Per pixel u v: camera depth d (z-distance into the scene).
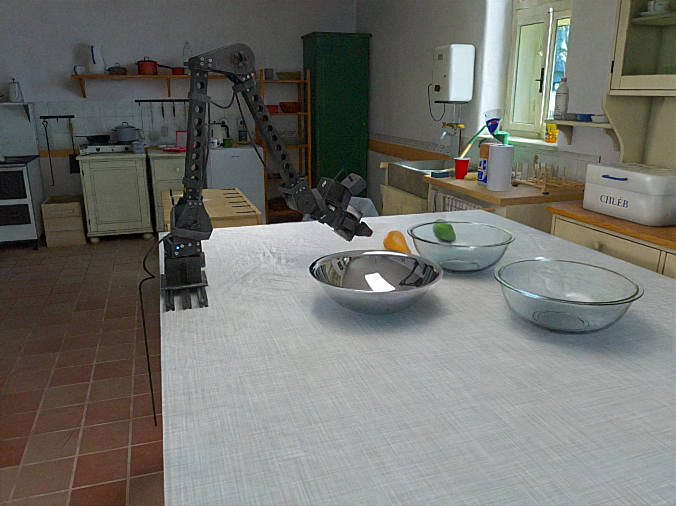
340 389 0.881
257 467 0.695
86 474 1.953
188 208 1.248
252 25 5.377
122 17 4.984
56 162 5.136
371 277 1.320
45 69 4.895
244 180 5.152
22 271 4.206
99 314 3.389
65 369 2.706
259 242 1.752
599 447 0.732
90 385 2.561
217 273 1.449
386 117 5.205
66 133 5.089
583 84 2.801
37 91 4.922
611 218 2.187
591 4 2.695
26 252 4.715
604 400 0.846
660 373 0.928
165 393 0.867
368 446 0.737
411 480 0.672
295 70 5.636
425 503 0.633
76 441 2.141
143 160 4.894
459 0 3.823
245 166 5.119
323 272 1.254
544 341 1.052
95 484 1.905
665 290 1.325
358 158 5.638
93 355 2.855
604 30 2.635
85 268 4.284
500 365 0.959
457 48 3.607
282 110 5.469
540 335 1.078
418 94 4.544
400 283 1.292
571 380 0.907
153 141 5.342
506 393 0.868
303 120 5.808
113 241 5.072
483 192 2.757
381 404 0.838
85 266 4.334
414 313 1.187
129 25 5.021
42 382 2.580
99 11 4.910
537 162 3.192
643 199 2.061
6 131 4.895
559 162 3.016
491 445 0.739
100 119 5.153
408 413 0.814
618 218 2.187
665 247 1.901
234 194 3.463
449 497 0.643
